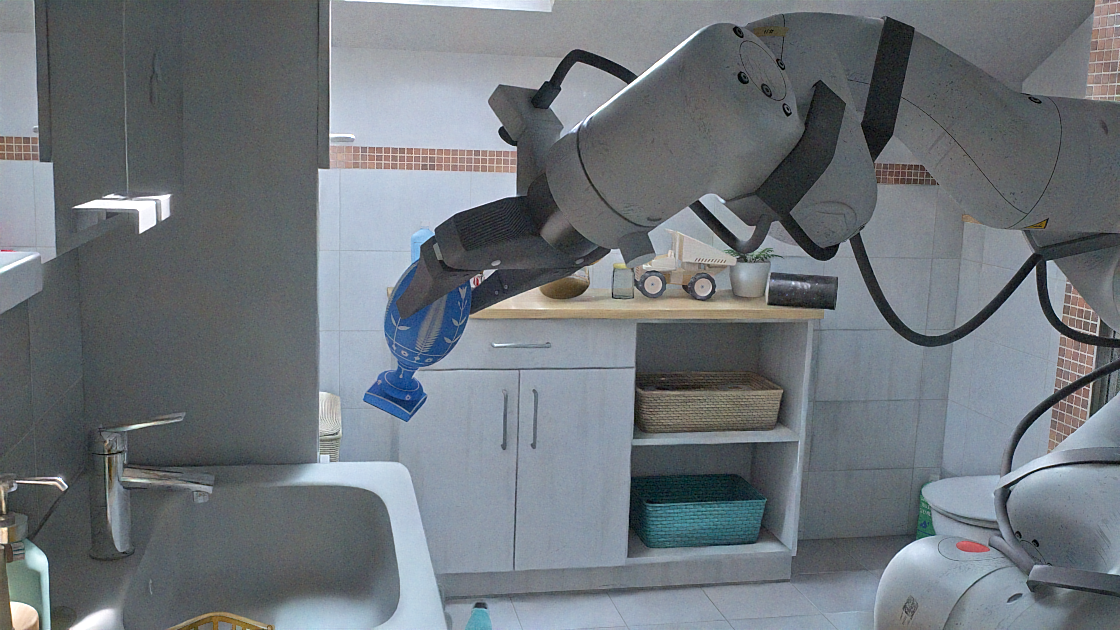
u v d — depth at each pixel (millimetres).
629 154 600
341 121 3363
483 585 3324
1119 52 2204
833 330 3802
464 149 3445
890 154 3744
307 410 1719
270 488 1591
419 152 3418
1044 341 3398
